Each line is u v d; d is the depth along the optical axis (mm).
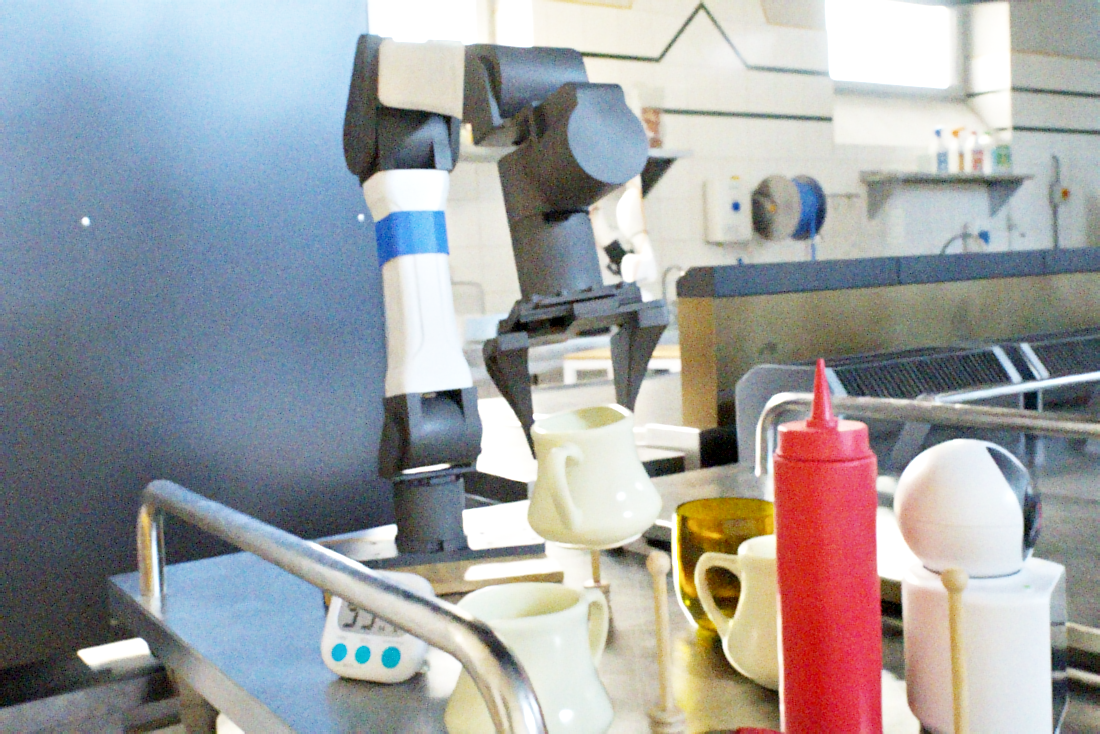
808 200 5428
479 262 4812
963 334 1893
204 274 1465
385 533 1159
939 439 1419
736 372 1611
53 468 1370
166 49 1432
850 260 1731
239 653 800
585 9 5085
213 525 780
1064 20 7128
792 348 1672
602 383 2603
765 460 1358
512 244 763
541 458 748
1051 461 1372
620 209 3995
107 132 1395
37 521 1361
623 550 1040
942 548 586
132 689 1465
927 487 592
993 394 1268
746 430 1447
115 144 1401
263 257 1508
